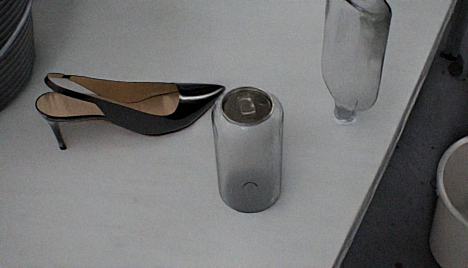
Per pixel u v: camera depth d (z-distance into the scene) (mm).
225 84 987
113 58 1028
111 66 1017
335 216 843
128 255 817
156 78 999
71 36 1062
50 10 1104
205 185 879
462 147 1495
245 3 1096
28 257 818
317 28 1055
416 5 1085
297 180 879
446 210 1426
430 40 1033
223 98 750
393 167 1769
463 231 1401
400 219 1670
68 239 833
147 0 1109
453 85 1943
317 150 908
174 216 851
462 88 1935
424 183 1734
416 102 1906
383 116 941
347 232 828
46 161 910
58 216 855
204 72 1003
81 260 814
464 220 1357
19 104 976
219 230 836
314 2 1093
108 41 1052
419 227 1653
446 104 1898
